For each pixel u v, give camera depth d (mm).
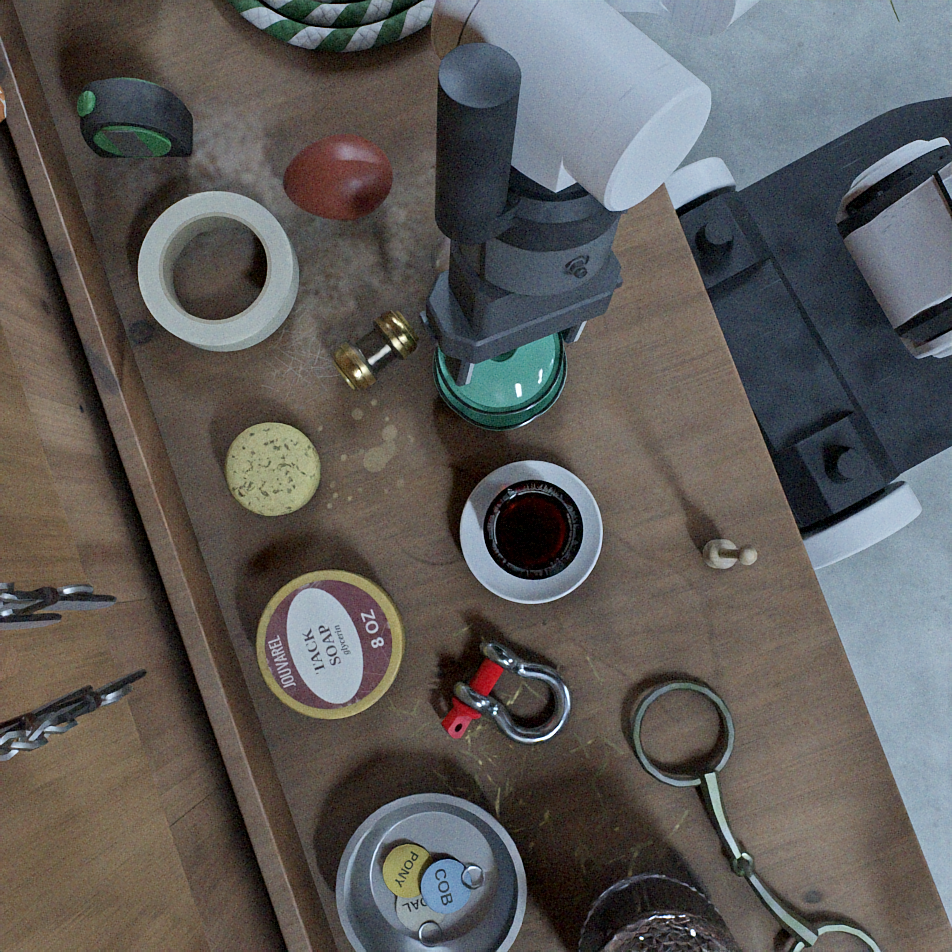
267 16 789
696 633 765
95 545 663
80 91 806
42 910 419
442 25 474
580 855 758
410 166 794
